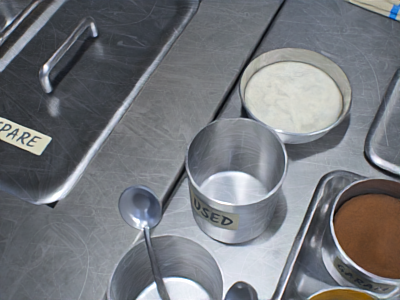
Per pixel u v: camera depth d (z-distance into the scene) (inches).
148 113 21.30
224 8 24.60
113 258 17.94
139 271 16.10
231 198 19.09
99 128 20.72
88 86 22.11
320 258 17.77
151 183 19.52
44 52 23.21
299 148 20.29
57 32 23.88
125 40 23.54
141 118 21.17
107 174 19.76
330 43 23.28
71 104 21.60
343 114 19.06
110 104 21.53
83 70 22.60
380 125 20.33
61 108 21.49
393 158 19.89
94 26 22.92
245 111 21.29
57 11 24.63
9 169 19.91
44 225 18.65
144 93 21.88
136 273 16.00
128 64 22.75
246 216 16.14
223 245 18.15
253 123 16.98
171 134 20.72
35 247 18.20
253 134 17.46
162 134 20.73
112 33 23.79
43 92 21.97
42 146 20.46
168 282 17.41
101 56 23.03
